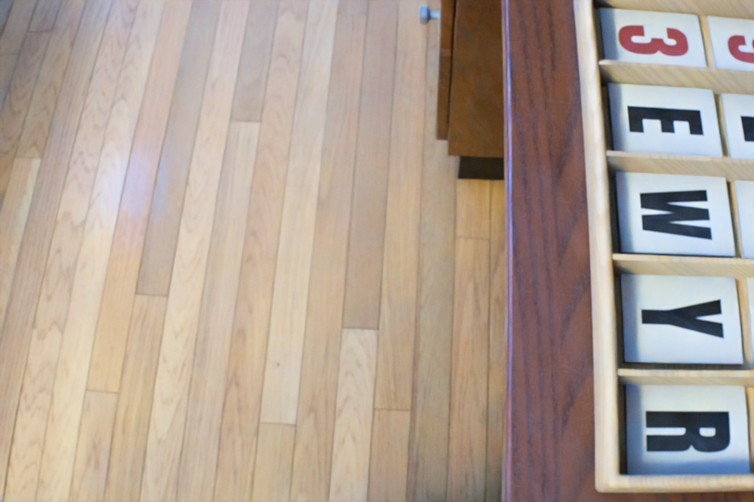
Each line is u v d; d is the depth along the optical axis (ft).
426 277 4.183
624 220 1.385
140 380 4.022
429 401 3.926
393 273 4.199
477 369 3.978
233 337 4.095
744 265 1.289
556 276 1.387
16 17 5.023
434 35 4.789
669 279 1.348
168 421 3.933
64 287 4.244
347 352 4.041
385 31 4.817
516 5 1.623
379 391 3.956
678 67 1.442
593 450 1.266
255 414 3.933
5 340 4.132
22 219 4.418
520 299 1.374
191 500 3.774
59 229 4.384
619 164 1.400
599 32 1.570
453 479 3.769
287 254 4.265
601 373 1.254
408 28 4.818
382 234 4.291
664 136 1.448
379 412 3.914
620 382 1.268
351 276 4.205
